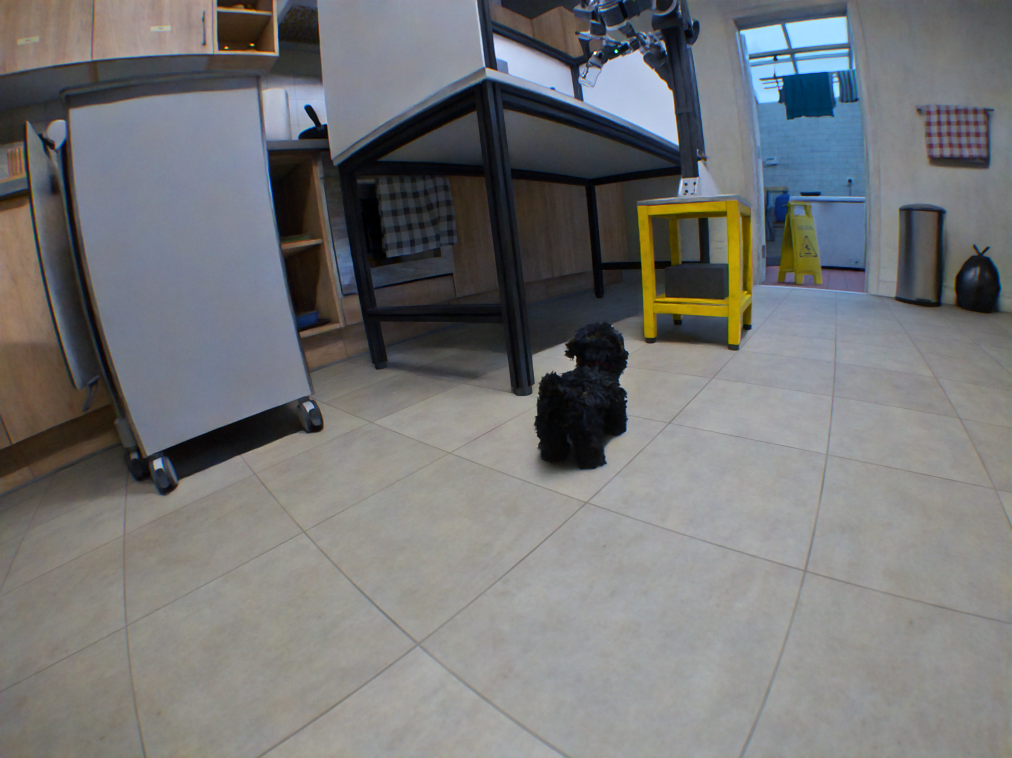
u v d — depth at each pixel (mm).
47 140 466
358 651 359
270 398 860
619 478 615
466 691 314
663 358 1170
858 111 3295
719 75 2171
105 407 983
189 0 911
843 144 3599
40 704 220
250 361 812
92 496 701
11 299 663
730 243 1061
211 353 746
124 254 574
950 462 470
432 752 259
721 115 2297
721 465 604
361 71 938
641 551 460
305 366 903
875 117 1640
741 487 542
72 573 442
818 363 985
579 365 765
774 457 598
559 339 1537
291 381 889
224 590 440
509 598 418
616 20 856
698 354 1173
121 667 301
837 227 3624
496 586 437
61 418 834
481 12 662
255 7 1280
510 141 1274
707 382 948
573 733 266
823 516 447
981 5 844
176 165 601
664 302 1383
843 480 504
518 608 404
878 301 1844
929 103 1375
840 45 2388
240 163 694
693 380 972
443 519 569
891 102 1535
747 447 642
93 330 644
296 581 460
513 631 375
